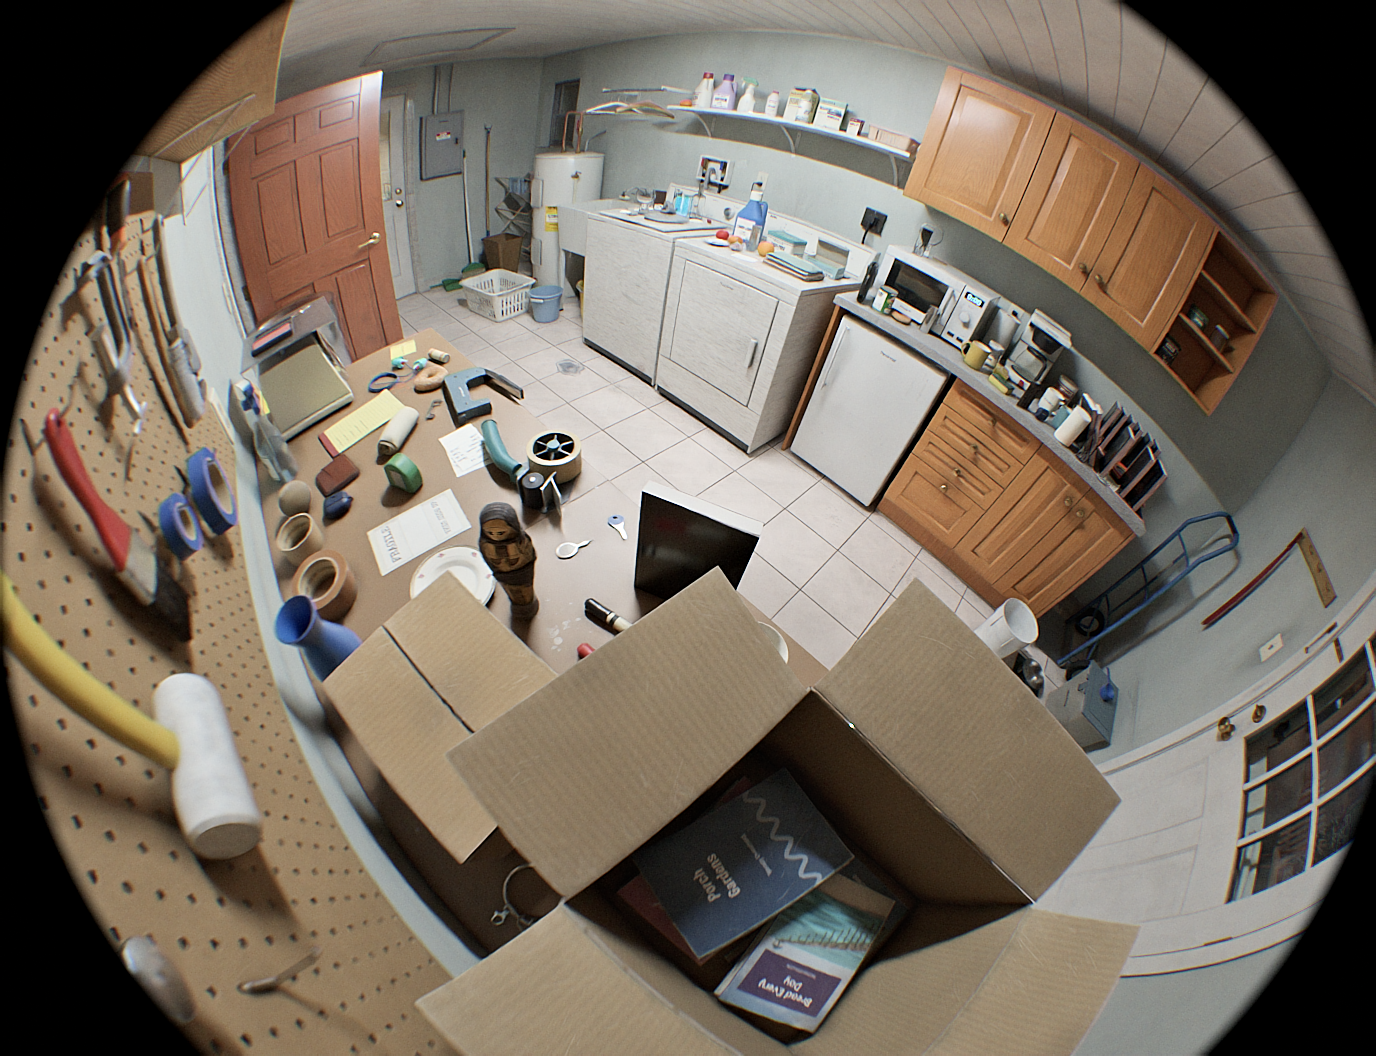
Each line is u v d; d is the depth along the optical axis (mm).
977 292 1263
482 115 1963
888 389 1651
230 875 93
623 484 1944
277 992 55
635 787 296
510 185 2513
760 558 1837
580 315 2869
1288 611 478
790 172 1718
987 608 1913
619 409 2252
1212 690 779
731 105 1453
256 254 895
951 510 1764
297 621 382
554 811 268
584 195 2310
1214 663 831
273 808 187
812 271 1502
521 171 2710
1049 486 1364
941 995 240
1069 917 219
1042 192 861
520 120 2233
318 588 548
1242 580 814
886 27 657
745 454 2202
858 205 1640
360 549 606
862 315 1504
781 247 1677
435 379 849
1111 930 169
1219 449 954
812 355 1917
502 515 438
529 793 266
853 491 2087
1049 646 1841
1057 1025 119
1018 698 329
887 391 1660
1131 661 1430
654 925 372
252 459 644
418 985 170
